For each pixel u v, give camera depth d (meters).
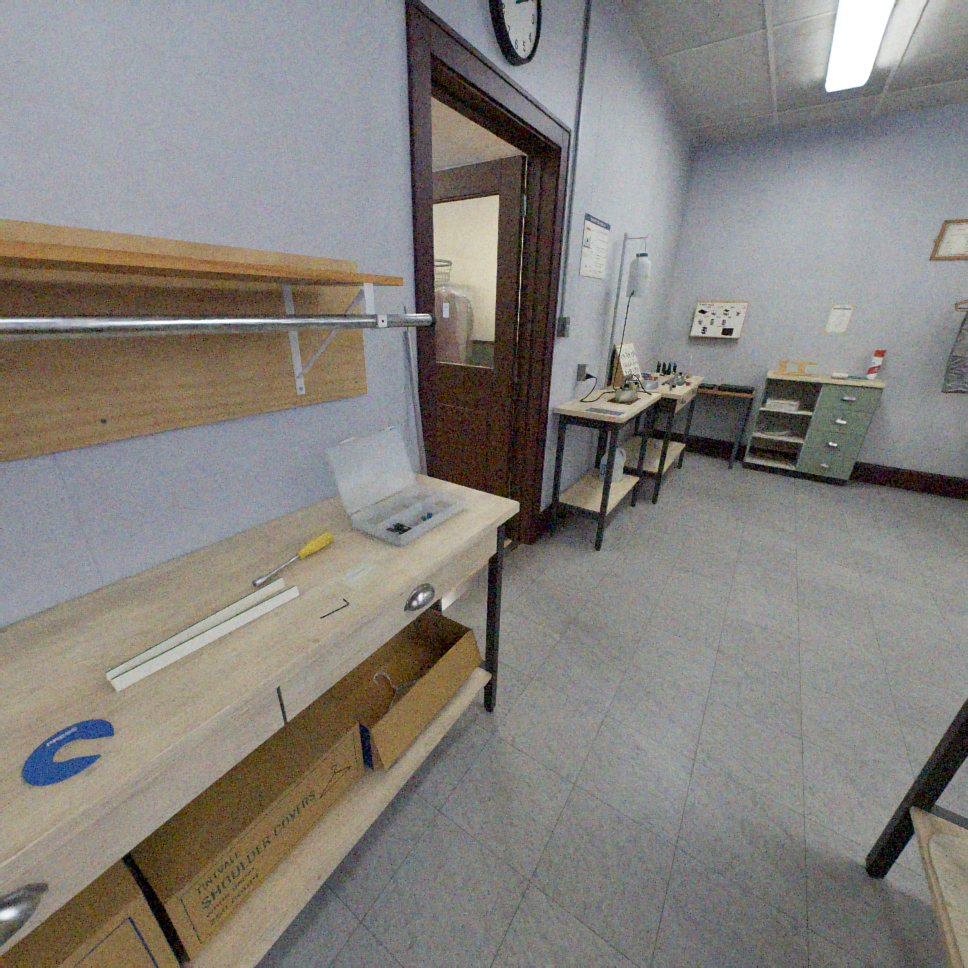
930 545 2.839
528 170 2.033
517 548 2.695
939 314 3.326
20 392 0.706
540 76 1.702
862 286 3.512
